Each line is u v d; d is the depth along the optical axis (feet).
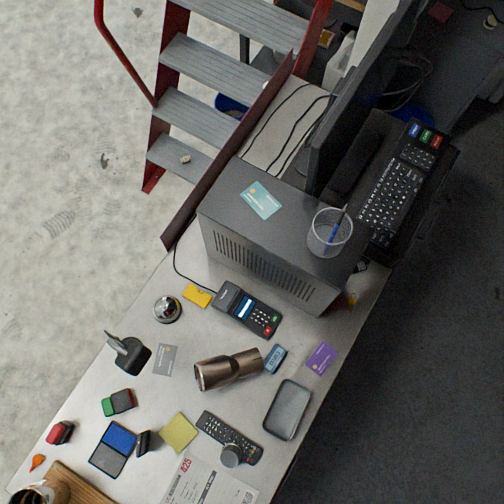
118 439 3.998
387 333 7.217
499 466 6.600
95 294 7.473
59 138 8.404
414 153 4.421
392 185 4.316
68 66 8.910
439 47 6.111
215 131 6.757
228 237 3.588
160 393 4.158
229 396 4.143
